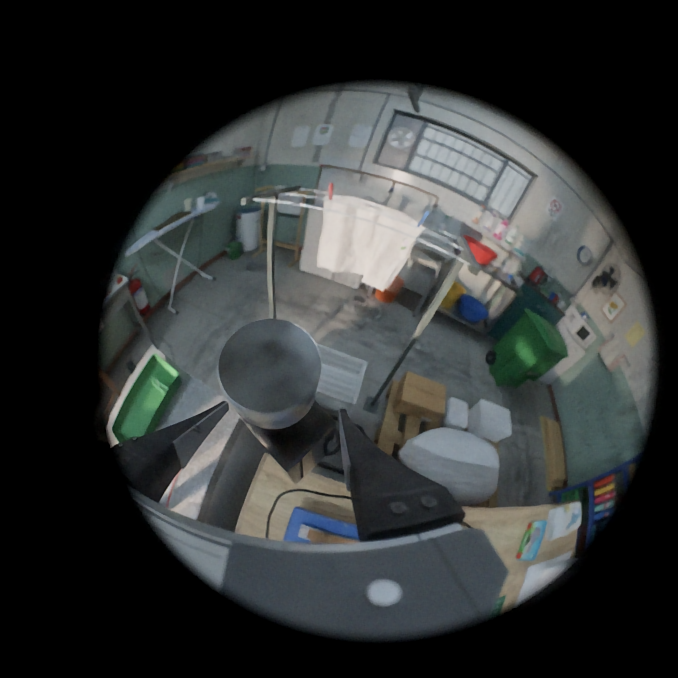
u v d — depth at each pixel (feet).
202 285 5.203
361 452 0.241
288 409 0.200
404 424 4.689
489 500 3.563
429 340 6.730
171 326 3.960
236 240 6.461
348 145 4.217
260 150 4.138
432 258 5.929
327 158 4.667
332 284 7.013
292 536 0.871
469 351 7.107
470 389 6.000
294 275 6.759
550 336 4.529
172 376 1.004
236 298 5.347
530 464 4.923
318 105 2.726
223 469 1.016
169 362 1.053
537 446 5.446
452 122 2.879
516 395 6.588
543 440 5.698
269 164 4.748
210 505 0.826
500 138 2.772
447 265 7.109
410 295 8.061
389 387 4.917
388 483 0.181
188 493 0.667
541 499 4.188
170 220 2.625
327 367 4.956
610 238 3.122
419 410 4.115
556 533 1.202
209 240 5.205
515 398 6.471
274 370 0.215
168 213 2.604
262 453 1.832
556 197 3.491
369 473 0.197
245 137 3.033
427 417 4.266
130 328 2.913
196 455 0.832
